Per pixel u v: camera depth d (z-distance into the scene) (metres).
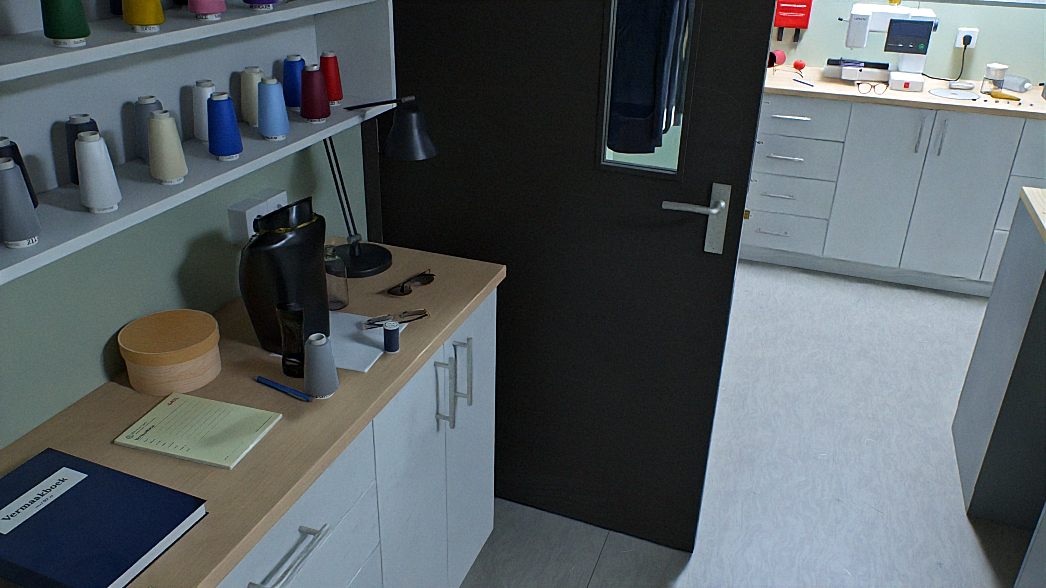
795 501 2.601
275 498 1.206
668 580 2.290
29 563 1.049
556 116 2.010
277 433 1.348
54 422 1.362
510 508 2.542
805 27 4.235
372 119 2.174
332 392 1.433
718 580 2.295
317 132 1.614
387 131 2.209
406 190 2.260
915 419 3.024
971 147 3.683
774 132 3.952
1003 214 3.747
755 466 2.755
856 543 2.438
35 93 1.233
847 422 2.997
